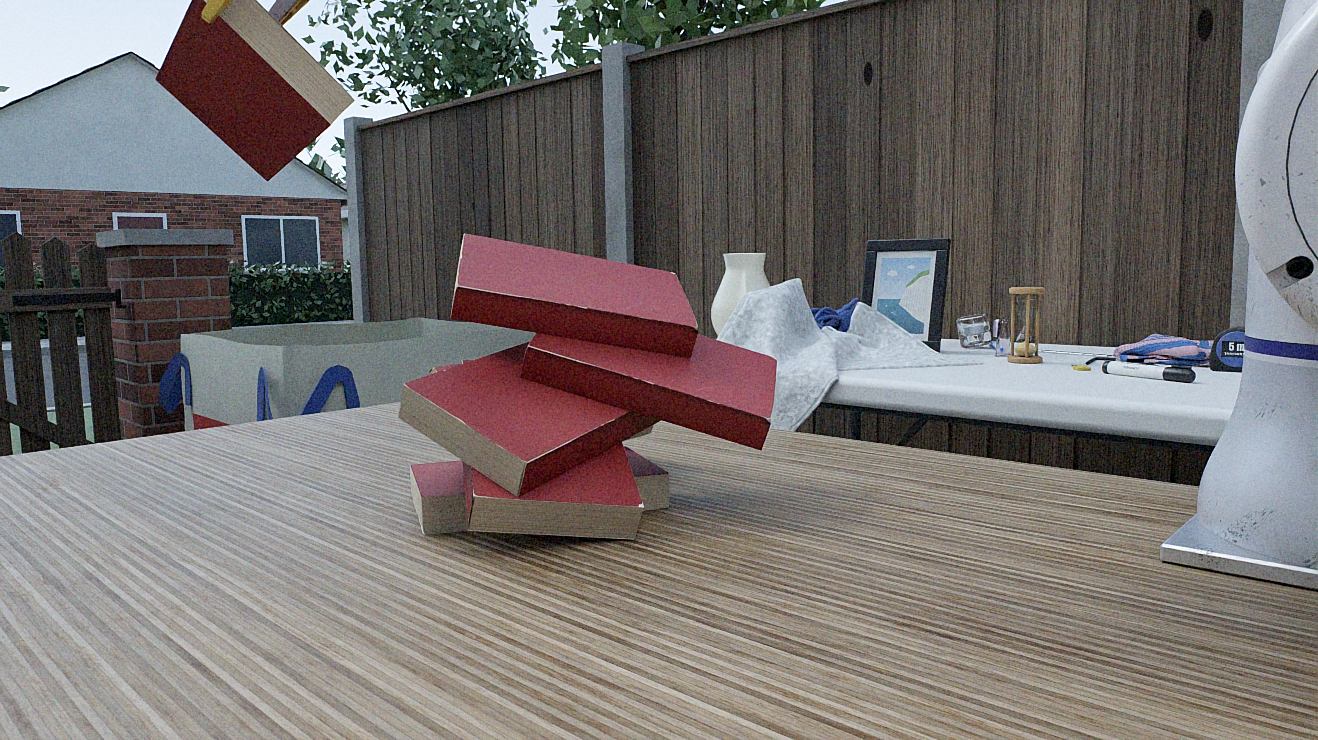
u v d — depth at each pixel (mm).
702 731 341
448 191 3440
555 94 2946
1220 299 1661
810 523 613
